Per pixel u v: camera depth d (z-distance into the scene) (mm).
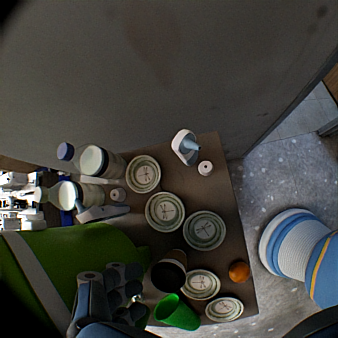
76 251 119
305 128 1208
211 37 162
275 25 145
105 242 182
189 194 323
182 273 187
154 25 128
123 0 87
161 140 474
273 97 348
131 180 324
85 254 127
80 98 197
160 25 130
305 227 684
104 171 257
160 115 330
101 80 182
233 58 206
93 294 53
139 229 300
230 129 514
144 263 235
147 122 345
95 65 152
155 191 328
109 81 190
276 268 682
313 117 1243
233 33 159
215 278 244
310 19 125
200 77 239
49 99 163
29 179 730
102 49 134
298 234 673
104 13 92
